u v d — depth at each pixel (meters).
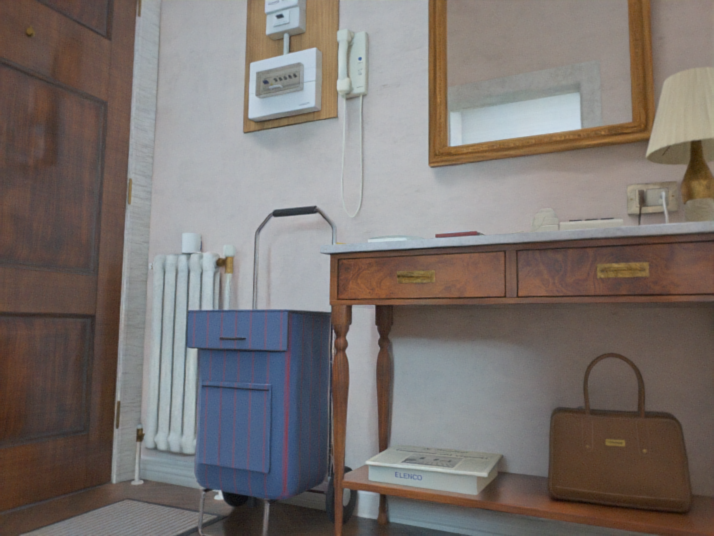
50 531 1.603
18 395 1.821
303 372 1.582
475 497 1.340
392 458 1.493
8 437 1.795
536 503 1.298
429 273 1.404
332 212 1.941
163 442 2.057
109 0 2.197
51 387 1.923
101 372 2.096
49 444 1.905
